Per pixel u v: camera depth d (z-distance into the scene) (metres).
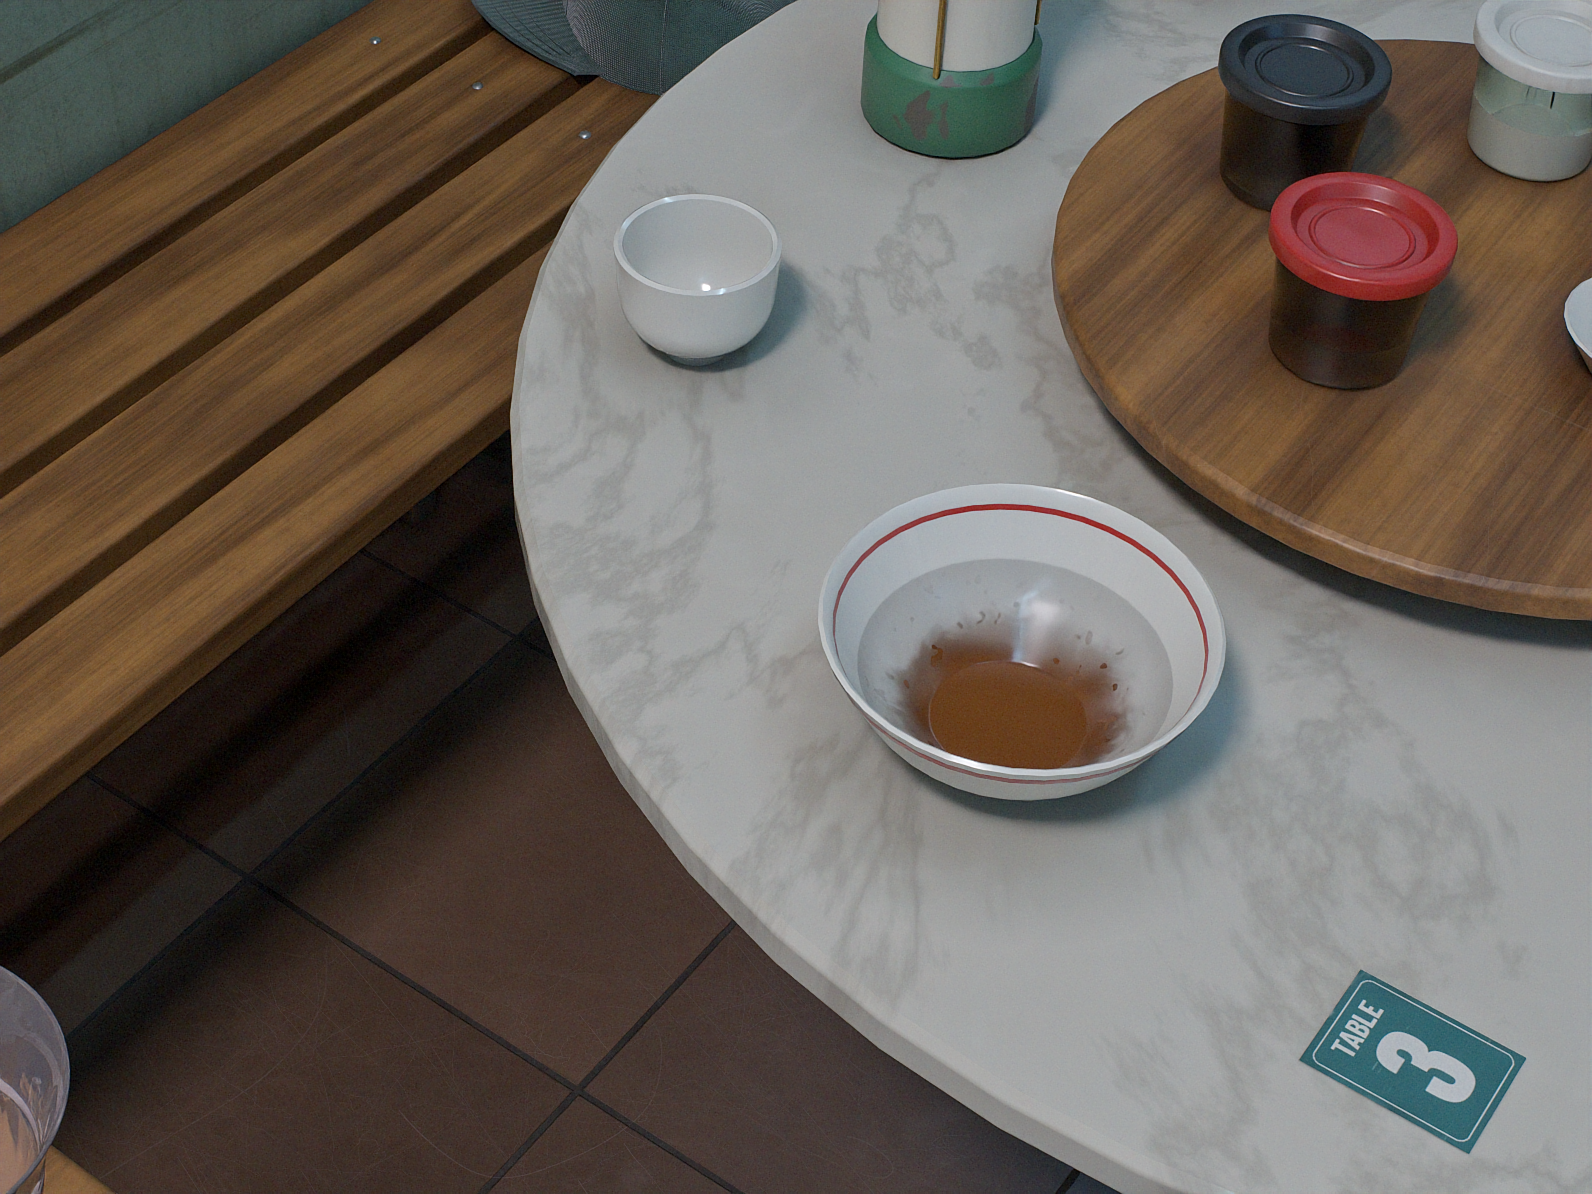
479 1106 1.668
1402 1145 0.789
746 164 1.151
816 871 0.859
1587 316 0.996
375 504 1.423
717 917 1.788
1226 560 0.976
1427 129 1.109
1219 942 0.843
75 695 1.308
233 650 1.367
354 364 1.511
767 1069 1.697
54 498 1.414
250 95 1.704
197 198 1.619
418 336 1.554
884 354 1.057
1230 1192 0.775
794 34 1.230
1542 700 0.929
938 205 1.134
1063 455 1.016
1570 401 0.979
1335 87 1.029
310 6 1.752
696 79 1.199
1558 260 1.044
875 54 1.145
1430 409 0.972
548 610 0.947
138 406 1.473
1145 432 0.962
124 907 1.773
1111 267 1.028
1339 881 0.864
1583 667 0.942
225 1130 1.647
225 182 1.633
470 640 1.972
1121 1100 0.797
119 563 1.404
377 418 1.472
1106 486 1.004
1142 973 0.833
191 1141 1.640
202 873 1.798
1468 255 1.044
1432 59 1.150
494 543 2.051
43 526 1.398
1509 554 0.915
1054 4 1.259
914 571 0.911
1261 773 0.898
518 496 0.991
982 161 1.159
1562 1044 0.818
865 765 0.894
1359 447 0.954
